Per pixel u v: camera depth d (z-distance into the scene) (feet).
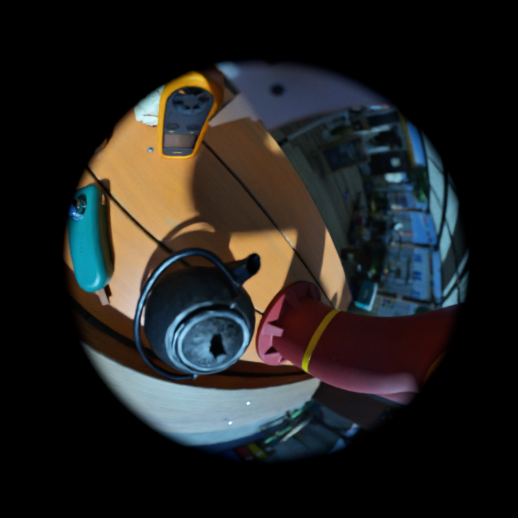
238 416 0.494
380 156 9.220
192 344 0.247
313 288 0.934
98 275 0.199
